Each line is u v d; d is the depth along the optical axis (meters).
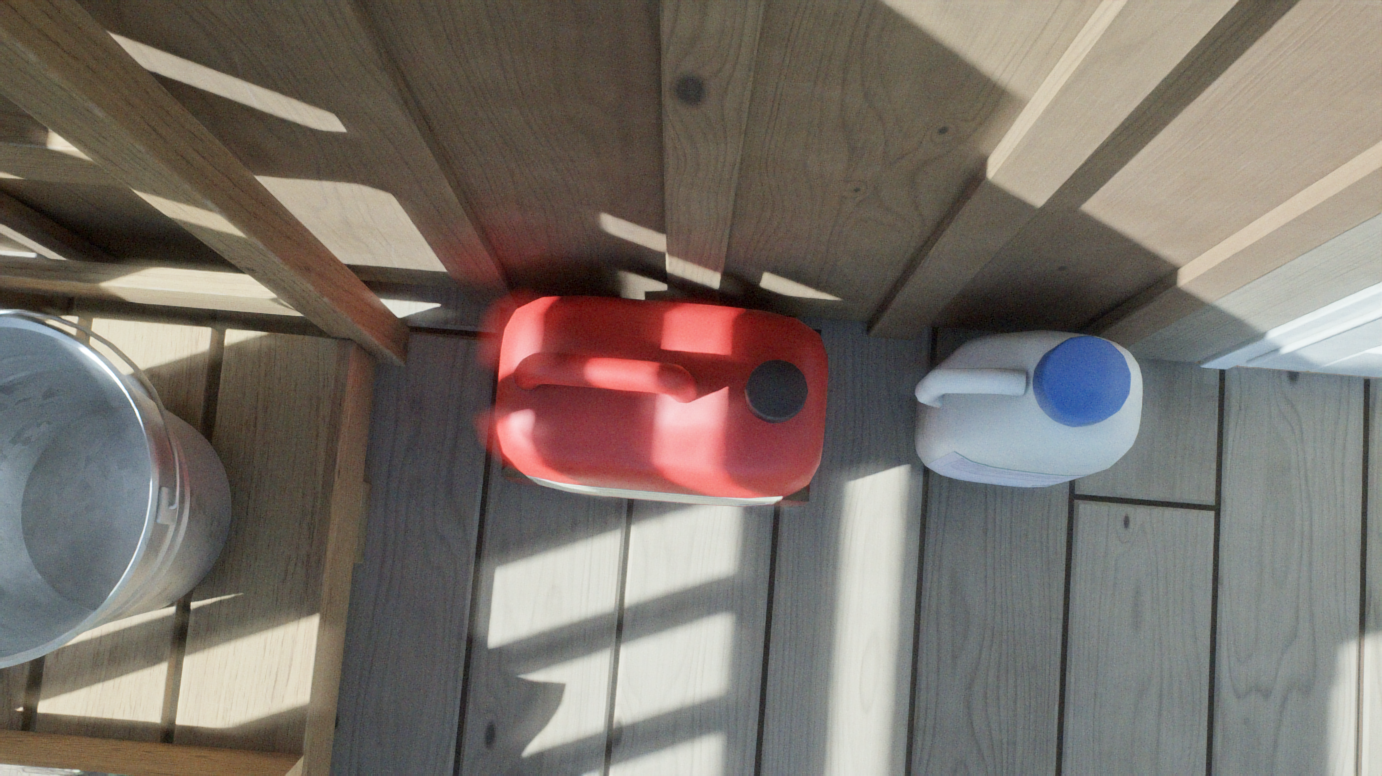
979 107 0.725
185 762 1.070
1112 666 1.261
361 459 1.226
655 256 1.112
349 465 1.184
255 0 0.629
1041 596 1.269
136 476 1.138
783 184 0.890
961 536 1.276
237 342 1.157
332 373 1.154
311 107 0.816
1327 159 0.760
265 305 1.141
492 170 0.913
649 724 1.253
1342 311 1.032
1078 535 1.276
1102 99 0.662
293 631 1.127
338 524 1.163
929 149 0.798
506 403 1.095
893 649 1.262
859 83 0.706
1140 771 1.249
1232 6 0.553
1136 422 1.065
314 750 1.146
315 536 1.136
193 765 1.064
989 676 1.260
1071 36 0.628
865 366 1.296
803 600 1.268
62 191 1.063
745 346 1.095
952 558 1.273
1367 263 0.911
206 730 1.116
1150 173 0.809
